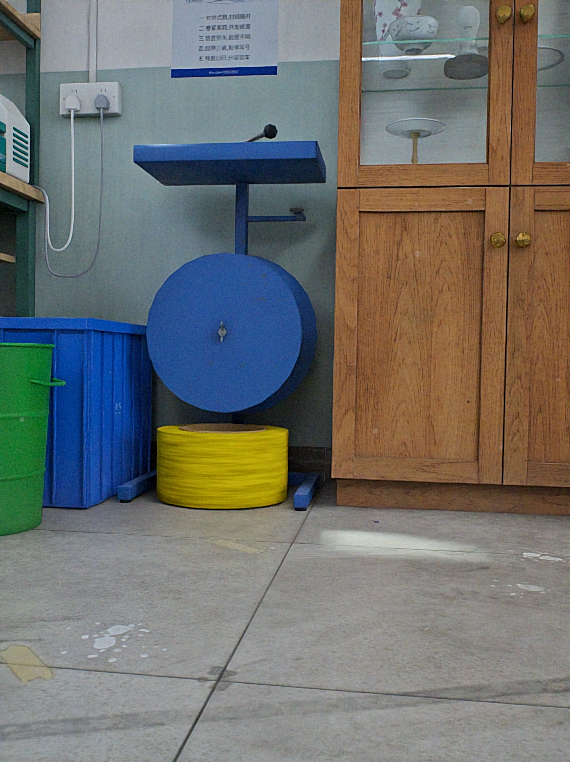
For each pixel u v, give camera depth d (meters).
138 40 2.097
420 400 1.658
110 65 2.110
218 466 1.653
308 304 1.925
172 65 2.084
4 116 1.933
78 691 0.751
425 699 0.747
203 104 2.076
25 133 2.029
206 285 1.783
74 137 2.131
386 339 1.664
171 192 2.096
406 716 0.710
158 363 1.806
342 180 1.660
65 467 1.638
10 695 0.739
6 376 1.367
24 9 2.141
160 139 2.096
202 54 2.071
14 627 0.924
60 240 2.146
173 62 2.083
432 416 1.655
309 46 2.030
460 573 1.196
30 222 2.080
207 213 2.084
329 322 2.045
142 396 1.962
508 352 1.620
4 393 1.367
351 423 1.673
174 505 1.707
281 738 0.665
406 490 1.710
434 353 1.650
